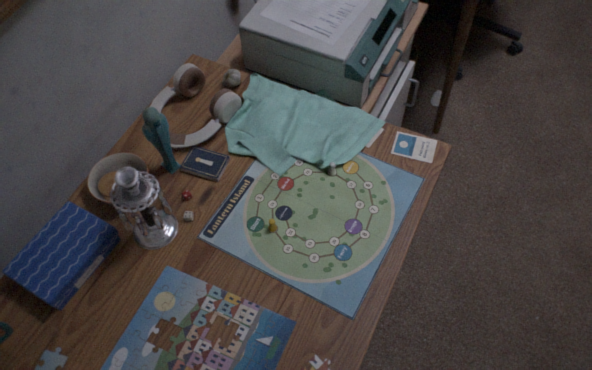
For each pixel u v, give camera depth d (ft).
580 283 5.615
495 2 8.142
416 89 5.741
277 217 3.422
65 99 3.332
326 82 4.251
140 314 3.079
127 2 3.528
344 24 4.174
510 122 6.838
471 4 5.152
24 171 3.236
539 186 6.294
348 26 4.161
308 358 2.934
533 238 5.918
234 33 5.032
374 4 4.300
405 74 5.563
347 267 3.219
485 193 6.255
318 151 3.673
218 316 3.076
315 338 2.994
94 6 3.269
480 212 6.114
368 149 3.723
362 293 3.126
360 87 4.115
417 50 6.453
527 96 7.077
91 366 2.934
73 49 3.240
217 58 4.905
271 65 4.401
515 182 6.331
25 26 2.856
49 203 3.546
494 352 5.239
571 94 7.081
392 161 3.661
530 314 5.442
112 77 3.664
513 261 5.770
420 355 5.236
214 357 2.935
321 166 3.625
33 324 3.072
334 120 3.837
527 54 7.510
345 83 4.158
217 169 3.601
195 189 3.565
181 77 3.851
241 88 4.071
